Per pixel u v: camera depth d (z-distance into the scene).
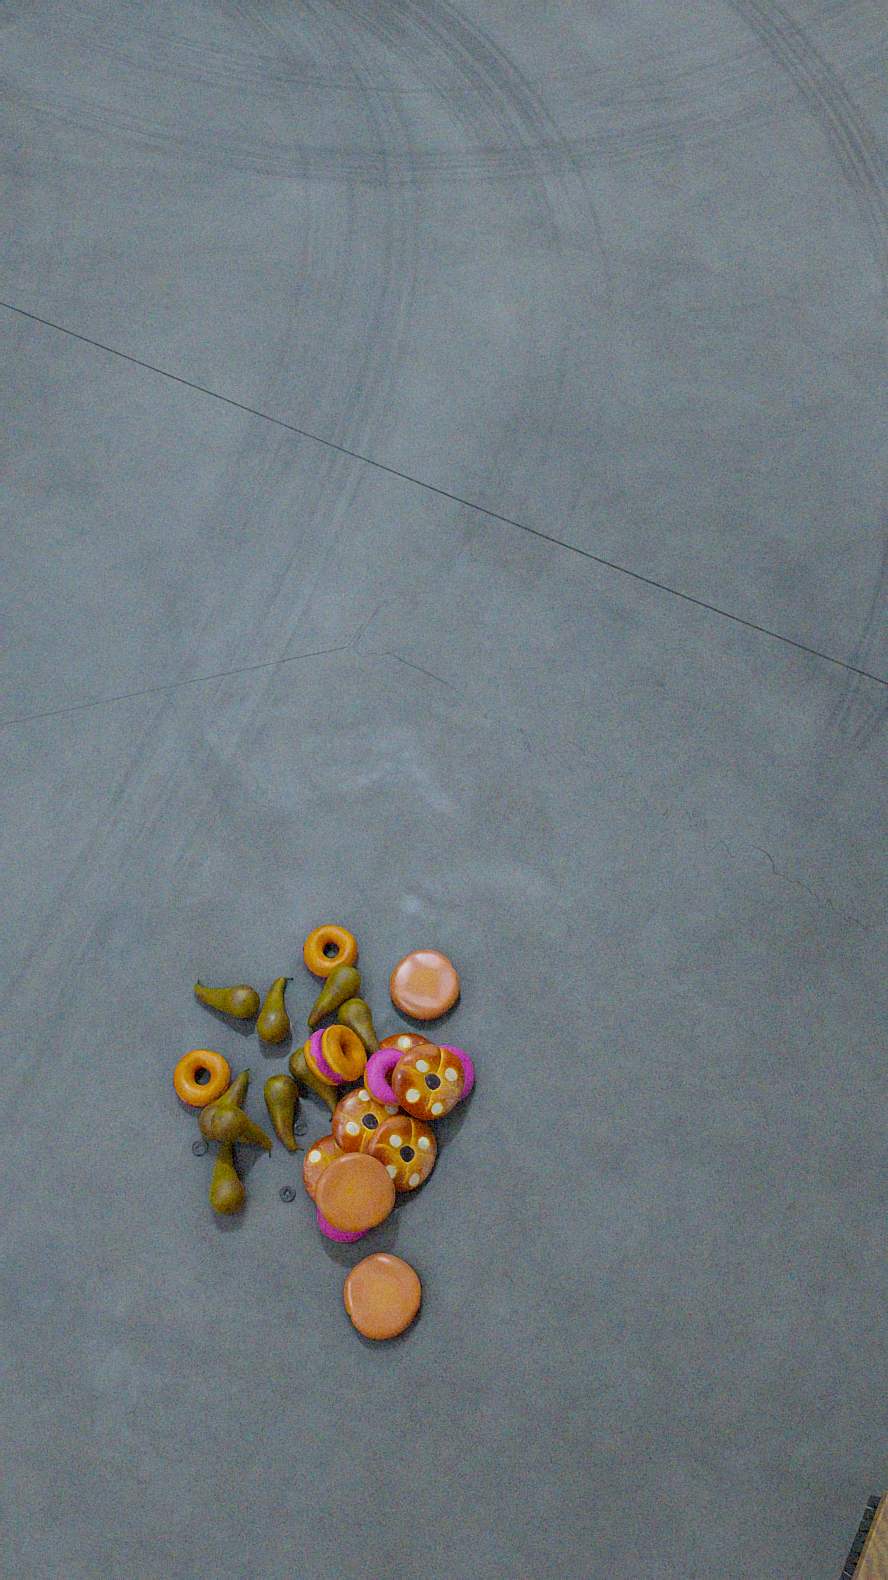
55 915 2.622
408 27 3.863
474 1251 2.330
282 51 3.819
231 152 3.626
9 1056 2.494
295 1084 2.422
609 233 3.471
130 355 3.292
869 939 2.584
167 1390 2.233
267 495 3.091
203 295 3.383
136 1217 2.361
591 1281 2.305
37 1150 2.415
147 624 2.931
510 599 2.953
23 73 3.785
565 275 3.404
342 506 3.074
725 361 3.266
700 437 3.158
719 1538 2.128
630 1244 2.333
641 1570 2.109
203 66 3.792
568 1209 2.360
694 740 2.787
